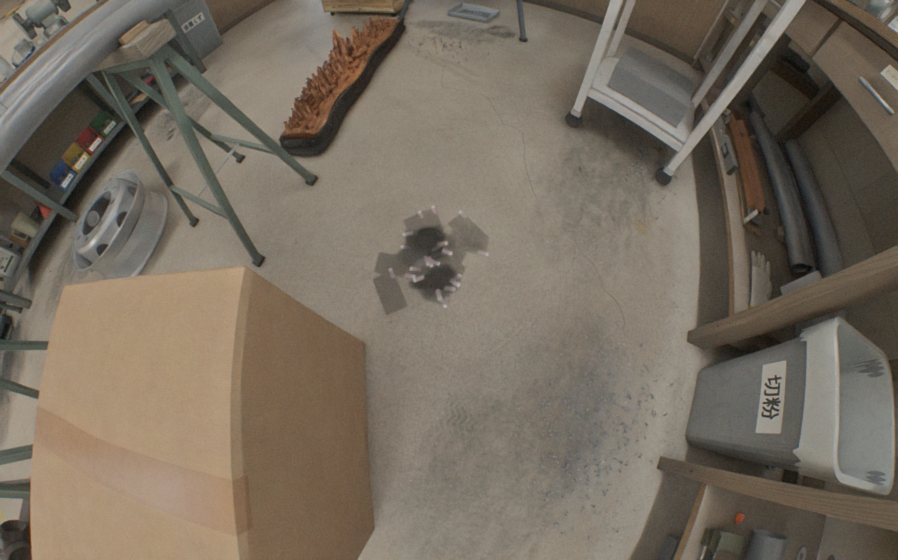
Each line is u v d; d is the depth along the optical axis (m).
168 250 0.896
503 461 0.631
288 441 0.310
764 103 1.041
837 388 0.222
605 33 0.657
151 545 0.150
